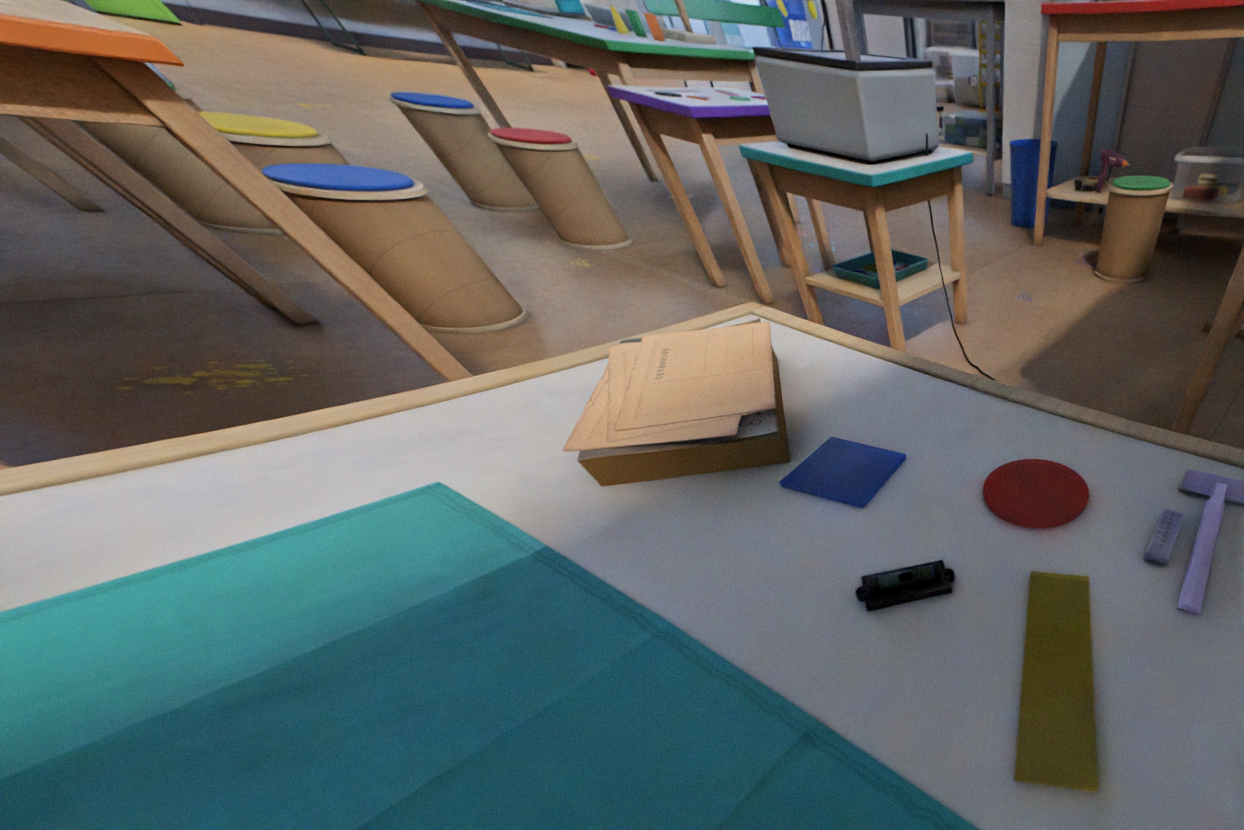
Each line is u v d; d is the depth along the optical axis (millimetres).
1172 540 240
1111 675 191
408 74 4794
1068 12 1992
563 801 157
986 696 183
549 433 302
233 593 213
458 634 200
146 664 191
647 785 160
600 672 189
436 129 2264
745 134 1661
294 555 227
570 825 153
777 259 2286
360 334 1514
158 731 175
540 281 1907
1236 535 251
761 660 194
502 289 1621
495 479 270
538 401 327
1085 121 2697
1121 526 256
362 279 981
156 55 800
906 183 1373
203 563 223
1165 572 232
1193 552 234
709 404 287
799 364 385
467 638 199
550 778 162
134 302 1530
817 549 239
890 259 1407
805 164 1308
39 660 193
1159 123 2551
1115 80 2545
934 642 201
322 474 266
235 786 163
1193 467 295
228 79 3668
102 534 233
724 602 214
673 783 160
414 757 168
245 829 155
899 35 4943
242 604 209
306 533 236
